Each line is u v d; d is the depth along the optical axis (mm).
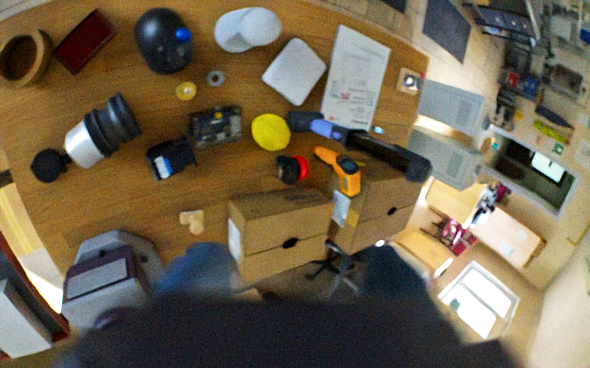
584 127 2023
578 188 2490
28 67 141
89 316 309
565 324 1840
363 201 653
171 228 518
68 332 434
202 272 70
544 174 4830
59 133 249
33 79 150
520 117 2939
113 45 227
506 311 3224
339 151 693
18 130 185
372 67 551
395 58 576
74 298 291
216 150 478
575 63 1622
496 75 2665
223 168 515
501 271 3916
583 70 1554
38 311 367
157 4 222
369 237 789
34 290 332
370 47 503
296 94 473
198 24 289
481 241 4629
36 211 278
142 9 213
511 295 3481
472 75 2257
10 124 167
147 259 461
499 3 1084
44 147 240
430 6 1278
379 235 827
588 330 1252
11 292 279
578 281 2098
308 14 376
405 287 65
